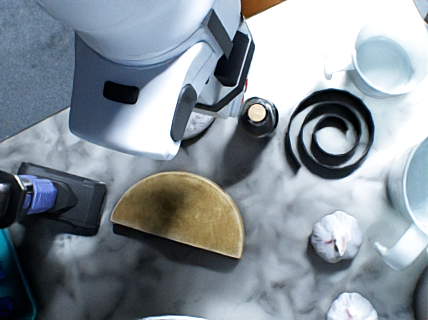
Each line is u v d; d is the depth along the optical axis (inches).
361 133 27.76
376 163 28.44
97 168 29.36
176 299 28.95
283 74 28.84
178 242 29.00
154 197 27.97
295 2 28.88
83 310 29.25
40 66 66.12
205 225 27.80
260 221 28.76
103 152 29.36
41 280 29.43
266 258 28.70
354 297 27.20
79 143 29.45
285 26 28.89
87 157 29.41
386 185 28.38
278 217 28.70
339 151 28.58
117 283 29.16
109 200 29.28
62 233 29.41
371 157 28.46
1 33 66.55
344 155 28.55
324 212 28.56
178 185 27.94
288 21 28.88
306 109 28.73
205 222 27.81
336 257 27.08
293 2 28.89
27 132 29.65
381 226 28.35
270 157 28.79
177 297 28.95
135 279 29.11
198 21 14.12
